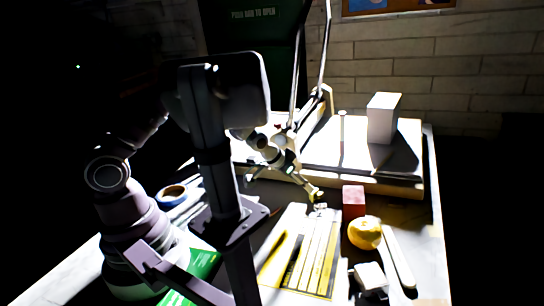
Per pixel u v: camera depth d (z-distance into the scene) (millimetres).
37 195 2537
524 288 1318
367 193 773
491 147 1791
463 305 1282
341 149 858
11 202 2482
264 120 272
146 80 2009
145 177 2156
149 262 451
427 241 610
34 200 2469
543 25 1434
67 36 2774
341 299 518
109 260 538
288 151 660
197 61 244
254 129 586
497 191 1652
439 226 643
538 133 1626
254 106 253
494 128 1735
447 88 1730
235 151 976
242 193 837
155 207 568
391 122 857
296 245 640
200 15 2269
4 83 2497
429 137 1005
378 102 891
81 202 2359
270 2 2054
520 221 1596
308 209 743
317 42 1897
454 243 1582
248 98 246
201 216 282
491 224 1671
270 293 544
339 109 2058
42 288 615
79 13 2576
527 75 1554
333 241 638
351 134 990
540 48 1480
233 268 294
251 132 581
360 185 757
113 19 2461
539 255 1458
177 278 419
